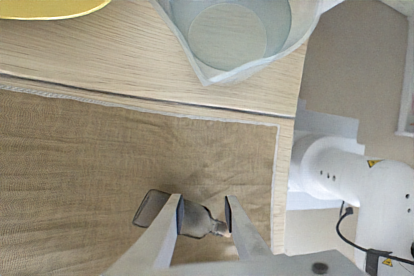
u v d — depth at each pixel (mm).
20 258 165
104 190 179
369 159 333
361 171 311
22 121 156
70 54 162
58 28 159
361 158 345
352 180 318
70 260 176
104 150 176
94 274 184
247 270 63
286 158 297
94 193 176
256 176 274
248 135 263
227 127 246
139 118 187
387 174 283
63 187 167
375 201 280
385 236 274
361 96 1261
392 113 1412
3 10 143
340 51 1149
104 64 171
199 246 235
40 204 164
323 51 1094
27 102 156
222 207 251
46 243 169
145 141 192
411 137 1540
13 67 153
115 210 184
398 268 268
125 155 184
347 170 336
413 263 219
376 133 1355
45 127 160
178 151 214
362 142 1303
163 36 190
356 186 310
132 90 182
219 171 246
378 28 1273
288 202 482
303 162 412
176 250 218
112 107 175
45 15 148
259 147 273
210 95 230
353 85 1222
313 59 1069
